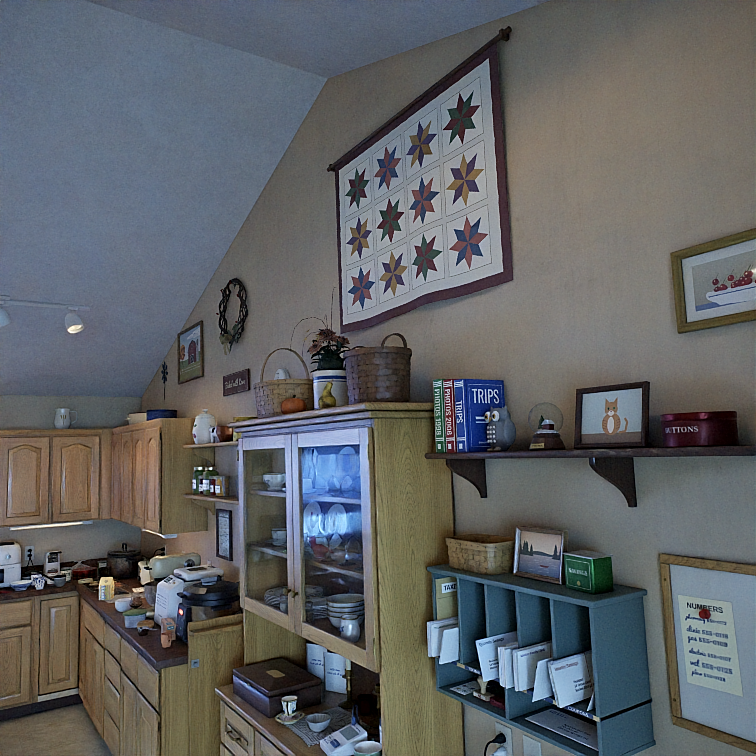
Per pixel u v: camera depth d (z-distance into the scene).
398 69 2.663
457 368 2.291
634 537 1.681
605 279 1.781
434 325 2.409
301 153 3.396
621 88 1.757
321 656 2.971
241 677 2.794
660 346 1.636
